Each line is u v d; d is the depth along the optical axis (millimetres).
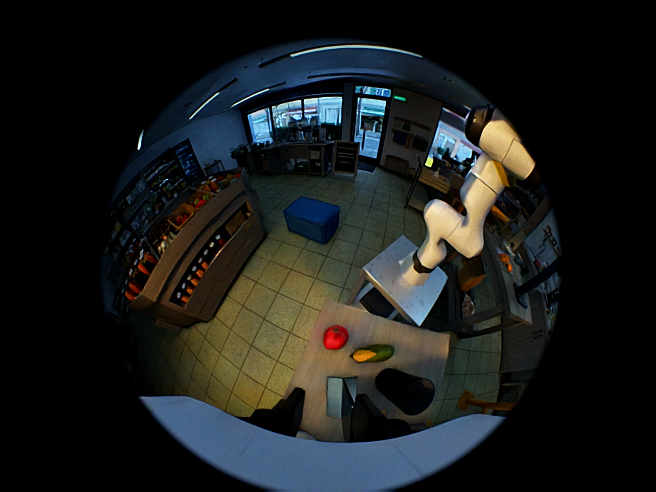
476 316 576
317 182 2506
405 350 406
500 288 431
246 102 1789
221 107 1314
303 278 1395
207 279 937
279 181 2611
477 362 786
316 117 1704
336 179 2594
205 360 858
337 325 421
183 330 971
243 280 1366
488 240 575
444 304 1224
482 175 148
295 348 1044
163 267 531
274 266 1465
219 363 877
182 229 633
